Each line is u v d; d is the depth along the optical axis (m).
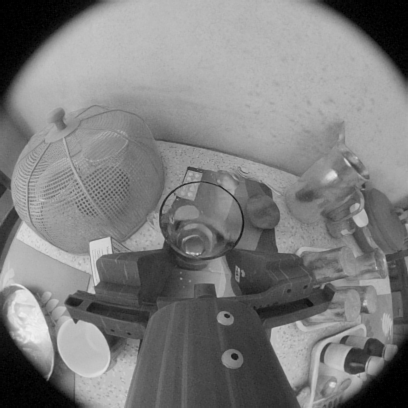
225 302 0.050
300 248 0.272
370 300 0.146
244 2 0.103
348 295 0.148
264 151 0.393
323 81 0.190
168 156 0.352
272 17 0.117
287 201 0.337
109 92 0.271
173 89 0.272
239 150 0.407
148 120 0.351
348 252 0.185
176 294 0.212
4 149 0.281
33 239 0.188
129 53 0.191
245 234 0.281
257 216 0.272
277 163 0.420
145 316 0.065
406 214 0.341
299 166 0.409
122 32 0.148
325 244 0.307
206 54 0.199
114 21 0.124
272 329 0.202
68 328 0.108
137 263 0.071
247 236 0.278
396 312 0.595
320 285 0.249
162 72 0.236
